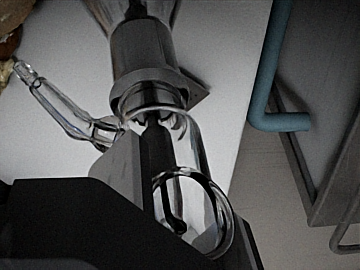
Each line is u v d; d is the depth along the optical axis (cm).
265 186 63.2
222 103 42.2
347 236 60.2
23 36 33.7
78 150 44.1
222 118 43.6
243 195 62.2
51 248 8.5
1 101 38.1
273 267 57.0
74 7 32.6
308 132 56.5
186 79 38.1
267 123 52.6
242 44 37.5
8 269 8.3
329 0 47.2
